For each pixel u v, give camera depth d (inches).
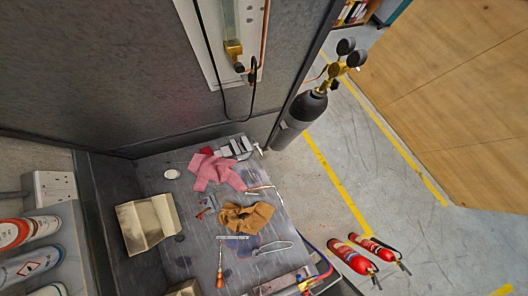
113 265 18.32
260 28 12.55
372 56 70.89
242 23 11.72
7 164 15.18
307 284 23.51
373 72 73.64
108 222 20.17
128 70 12.88
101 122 18.28
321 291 43.18
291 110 33.92
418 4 51.10
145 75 13.84
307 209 63.14
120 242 20.44
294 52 16.61
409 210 65.80
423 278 58.14
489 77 44.99
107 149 25.13
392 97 71.00
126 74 13.18
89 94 14.01
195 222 27.84
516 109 43.33
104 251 19.77
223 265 26.08
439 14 48.09
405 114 69.28
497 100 45.52
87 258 14.02
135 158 32.09
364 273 42.82
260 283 25.64
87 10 8.63
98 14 8.93
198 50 12.80
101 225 20.92
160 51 12.13
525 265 62.00
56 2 7.99
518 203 50.79
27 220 12.28
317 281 24.00
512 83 42.10
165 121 22.29
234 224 25.35
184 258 26.02
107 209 20.87
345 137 74.79
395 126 75.64
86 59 11.08
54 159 19.27
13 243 11.34
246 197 29.77
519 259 62.56
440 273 59.05
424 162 71.49
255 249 26.72
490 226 65.97
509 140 46.78
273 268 26.43
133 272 20.20
